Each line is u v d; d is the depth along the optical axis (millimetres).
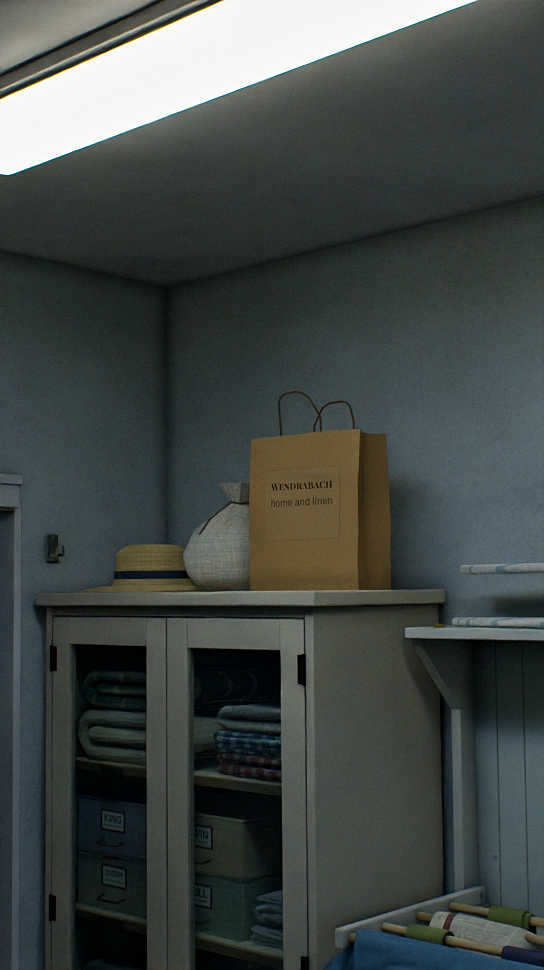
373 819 2408
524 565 2332
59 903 2759
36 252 2885
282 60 1695
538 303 2500
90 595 2714
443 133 2156
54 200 2504
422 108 2043
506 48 1819
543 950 2165
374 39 1785
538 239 2508
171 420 3191
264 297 2998
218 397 3084
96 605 2702
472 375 2595
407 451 2695
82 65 1772
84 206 2545
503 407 2542
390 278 2749
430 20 1727
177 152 2237
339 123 2106
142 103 1840
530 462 2494
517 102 2022
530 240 2520
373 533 2497
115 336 3101
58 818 2776
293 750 2334
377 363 2761
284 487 2519
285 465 2524
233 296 3067
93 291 3060
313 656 2315
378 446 2519
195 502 3119
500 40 1793
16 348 2888
